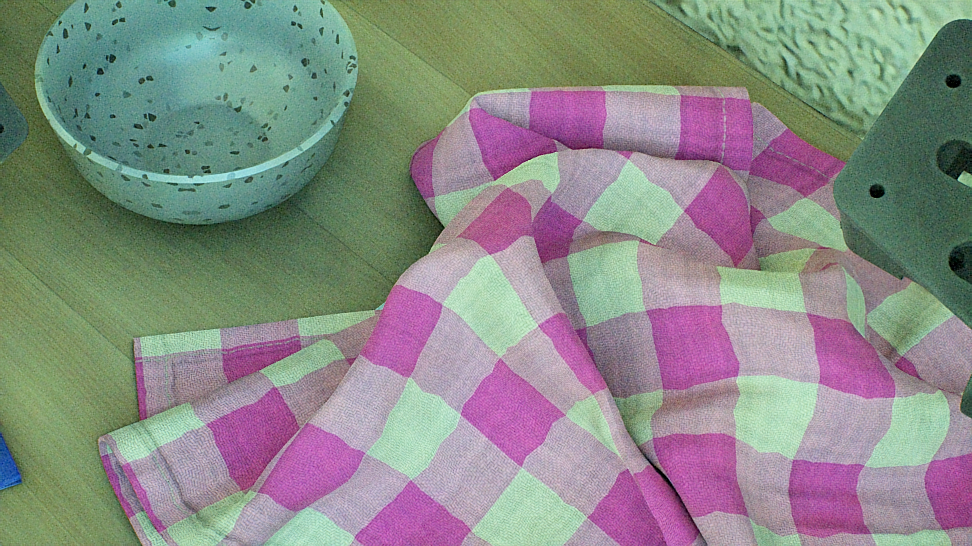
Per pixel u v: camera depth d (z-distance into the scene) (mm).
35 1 691
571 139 611
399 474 553
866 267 624
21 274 612
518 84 676
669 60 687
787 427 549
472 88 673
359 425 534
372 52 683
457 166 606
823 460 557
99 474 565
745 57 730
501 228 547
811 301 550
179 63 655
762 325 542
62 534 552
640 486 526
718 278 550
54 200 632
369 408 535
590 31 694
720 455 534
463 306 549
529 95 605
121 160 630
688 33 696
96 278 612
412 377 545
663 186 596
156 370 588
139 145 639
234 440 557
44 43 613
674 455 535
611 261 567
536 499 557
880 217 344
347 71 612
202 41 656
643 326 561
